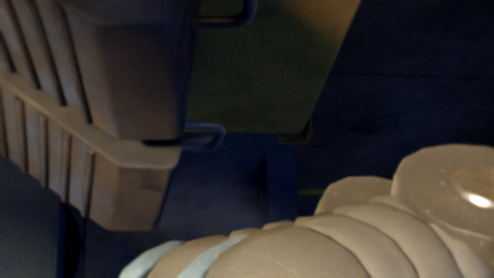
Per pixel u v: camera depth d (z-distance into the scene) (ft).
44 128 2.847
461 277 0.258
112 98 2.316
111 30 2.000
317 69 3.294
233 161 10.200
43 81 2.541
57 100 2.548
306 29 3.023
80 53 2.174
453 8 8.988
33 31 2.251
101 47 2.070
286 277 0.238
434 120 11.509
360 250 0.251
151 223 3.277
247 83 3.377
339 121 11.428
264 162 9.662
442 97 10.887
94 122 2.562
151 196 3.009
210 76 3.313
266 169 9.575
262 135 10.362
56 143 2.925
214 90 3.421
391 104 11.017
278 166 9.600
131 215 3.184
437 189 0.280
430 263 0.254
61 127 2.783
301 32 3.041
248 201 10.041
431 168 0.292
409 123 11.568
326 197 0.360
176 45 2.096
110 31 2.004
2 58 2.602
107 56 2.109
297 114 3.650
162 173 2.818
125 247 9.682
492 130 11.879
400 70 10.190
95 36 2.028
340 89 10.582
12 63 2.567
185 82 2.417
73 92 2.455
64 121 2.770
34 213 8.834
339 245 0.251
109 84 2.243
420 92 10.736
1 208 8.814
